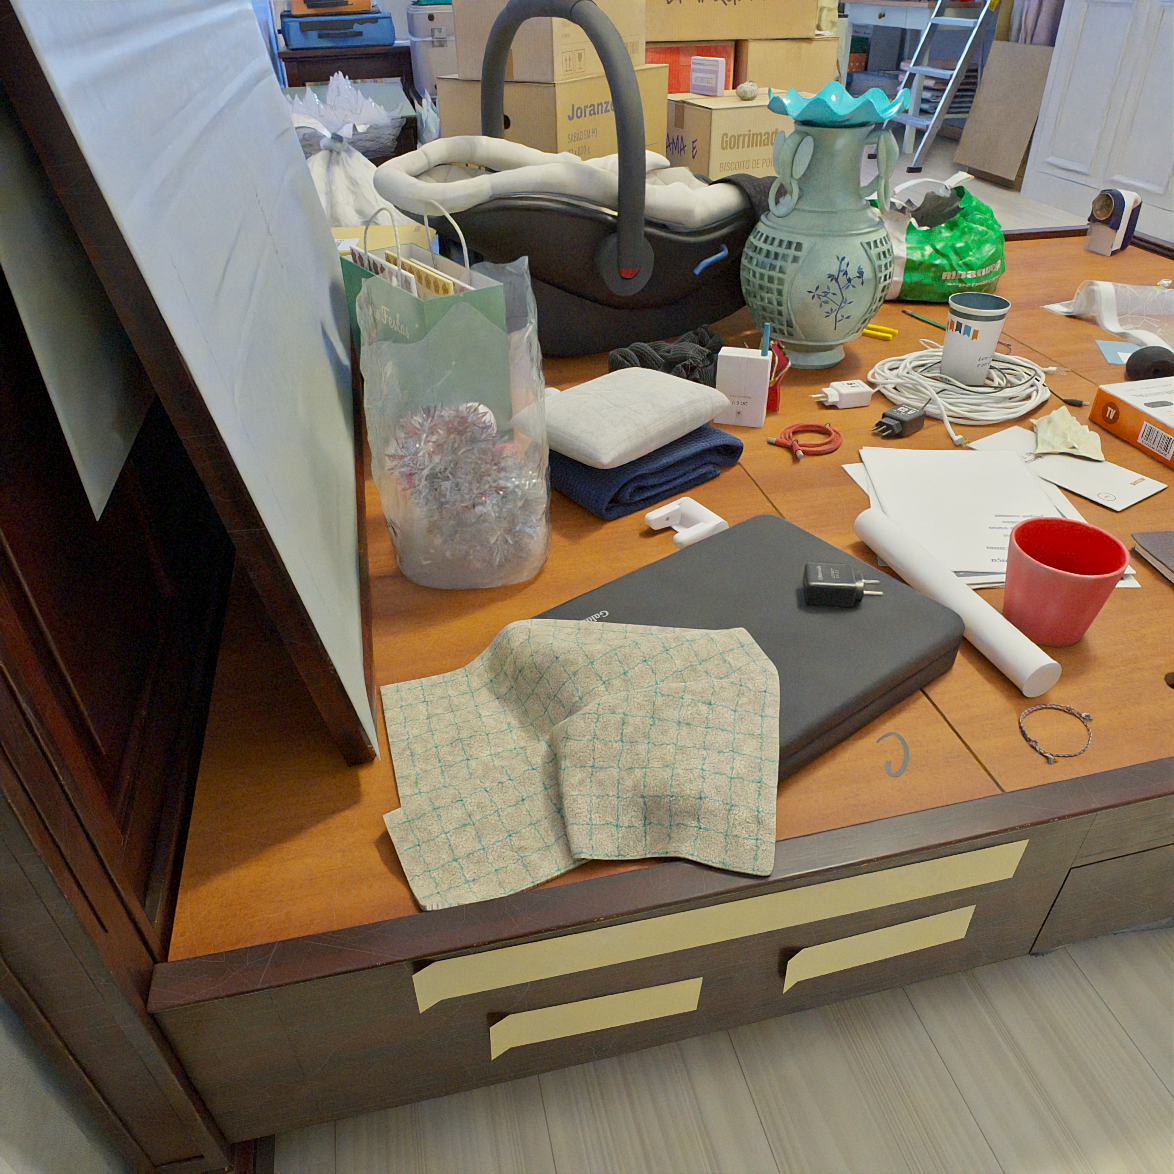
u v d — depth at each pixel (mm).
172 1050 606
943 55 5221
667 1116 811
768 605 845
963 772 735
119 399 613
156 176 602
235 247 836
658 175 1741
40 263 502
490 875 657
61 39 449
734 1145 789
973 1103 813
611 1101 823
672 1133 799
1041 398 1306
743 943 678
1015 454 1183
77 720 588
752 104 2118
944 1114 806
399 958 587
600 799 674
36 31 413
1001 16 3985
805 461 1196
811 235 1315
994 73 4041
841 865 641
